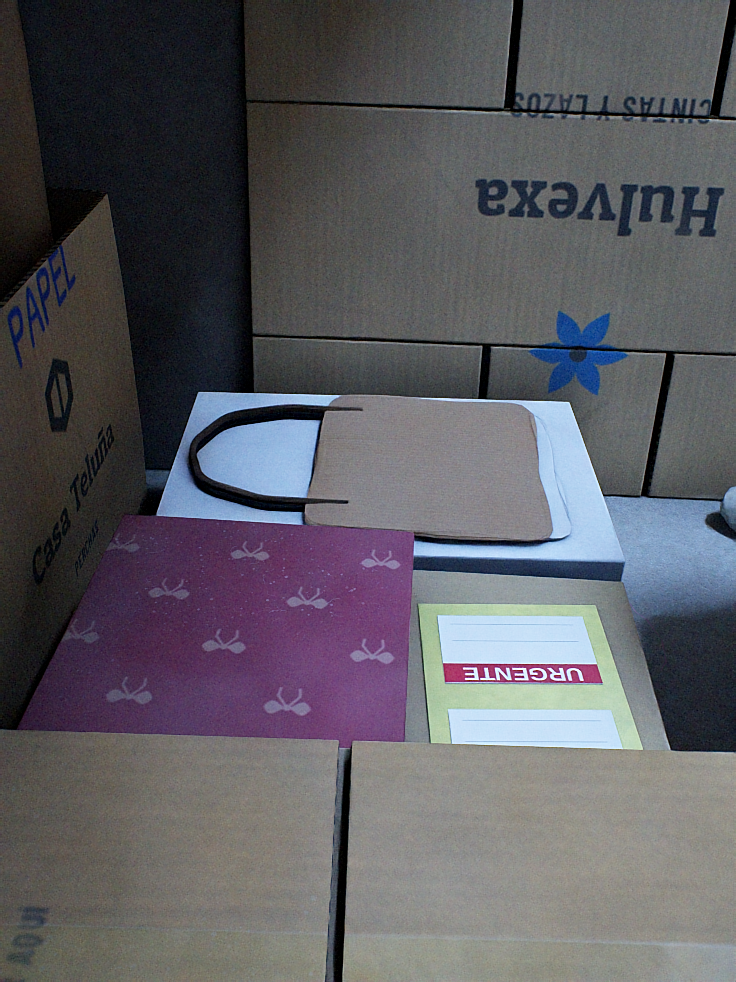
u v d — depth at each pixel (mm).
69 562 559
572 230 693
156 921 249
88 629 446
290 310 727
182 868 262
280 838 271
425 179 680
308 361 746
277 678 422
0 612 461
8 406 460
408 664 479
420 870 264
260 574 484
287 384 755
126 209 706
